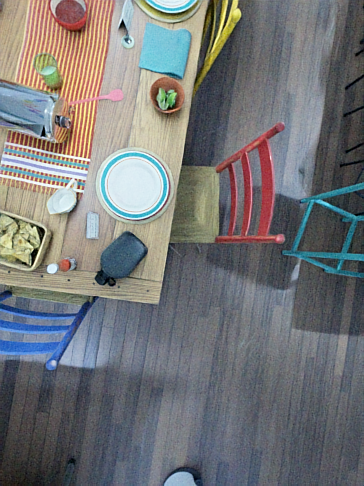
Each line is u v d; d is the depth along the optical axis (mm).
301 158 1776
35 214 837
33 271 836
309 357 1780
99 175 858
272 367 1744
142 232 883
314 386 1785
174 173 898
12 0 829
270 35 1748
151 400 1634
